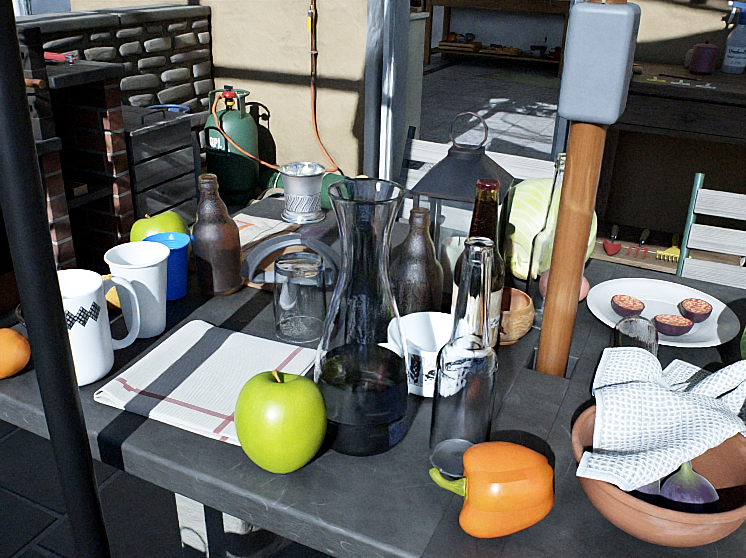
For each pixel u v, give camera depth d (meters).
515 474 0.594
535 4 7.615
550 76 7.882
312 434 0.659
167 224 1.044
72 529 0.700
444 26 8.764
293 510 0.643
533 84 7.307
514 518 0.596
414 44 4.130
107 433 0.735
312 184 1.286
